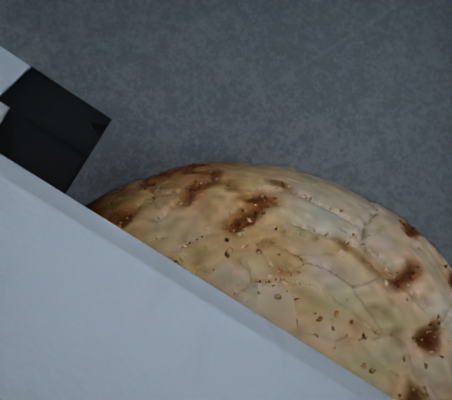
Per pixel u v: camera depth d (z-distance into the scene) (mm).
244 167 113
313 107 129
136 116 130
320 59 129
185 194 107
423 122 129
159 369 53
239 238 102
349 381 66
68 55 129
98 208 111
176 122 130
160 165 131
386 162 130
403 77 129
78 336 52
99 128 109
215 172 111
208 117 130
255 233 102
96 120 109
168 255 101
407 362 100
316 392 61
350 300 100
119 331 54
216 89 129
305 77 129
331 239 103
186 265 100
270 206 105
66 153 99
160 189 110
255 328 64
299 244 102
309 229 104
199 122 130
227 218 103
